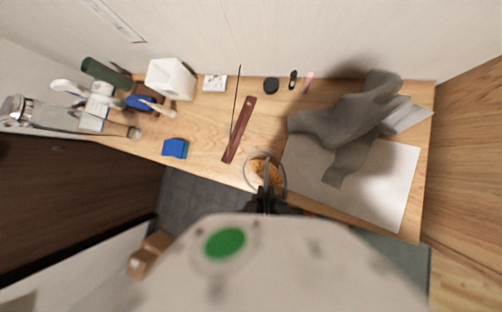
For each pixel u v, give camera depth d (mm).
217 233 56
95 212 960
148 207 1378
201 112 423
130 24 300
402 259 827
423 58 228
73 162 808
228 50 312
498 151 181
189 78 409
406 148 260
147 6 247
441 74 250
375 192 263
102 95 467
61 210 799
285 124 338
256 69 357
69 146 780
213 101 415
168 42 330
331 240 51
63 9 301
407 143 261
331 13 193
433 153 257
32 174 679
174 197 1405
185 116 440
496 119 189
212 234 56
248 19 229
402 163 258
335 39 230
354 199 272
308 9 195
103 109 578
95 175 919
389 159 265
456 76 246
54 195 762
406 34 198
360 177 274
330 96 316
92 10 279
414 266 808
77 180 839
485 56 204
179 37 306
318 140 308
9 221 644
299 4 191
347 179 280
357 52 244
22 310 689
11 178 627
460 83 238
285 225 61
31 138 656
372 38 215
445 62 226
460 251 197
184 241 54
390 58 241
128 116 527
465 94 228
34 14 339
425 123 258
